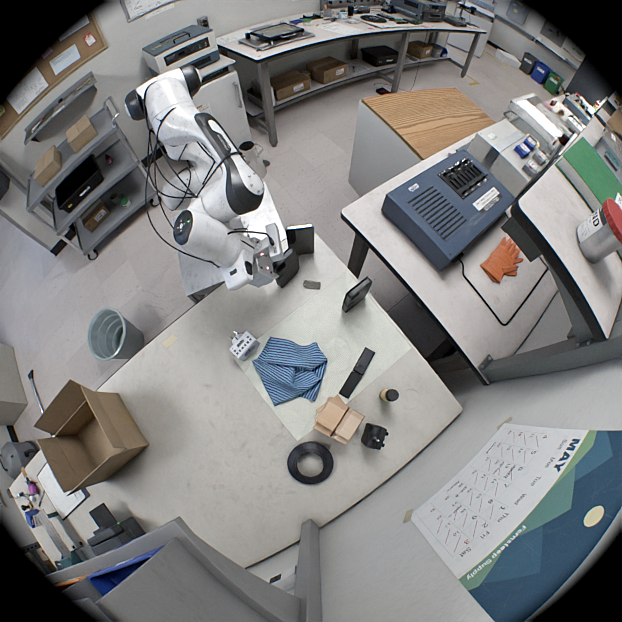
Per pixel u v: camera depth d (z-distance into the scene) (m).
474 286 0.902
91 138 1.209
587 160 0.394
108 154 1.610
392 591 0.307
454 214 0.855
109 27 0.782
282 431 0.796
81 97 1.130
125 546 0.258
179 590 0.186
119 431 0.677
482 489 0.419
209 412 0.807
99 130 1.237
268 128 1.964
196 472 0.759
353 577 0.409
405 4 1.480
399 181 1.007
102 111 1.304
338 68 2.042
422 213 0.853
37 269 1.934
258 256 0.691
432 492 0.547
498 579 0.194
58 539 0.542
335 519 0.748
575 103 1.245
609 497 0.150
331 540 0.627
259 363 0.826
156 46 1.074
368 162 1.648
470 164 0.900
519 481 0.352
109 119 1.261
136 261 1.916
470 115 1.302
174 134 0.510
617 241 0.279
